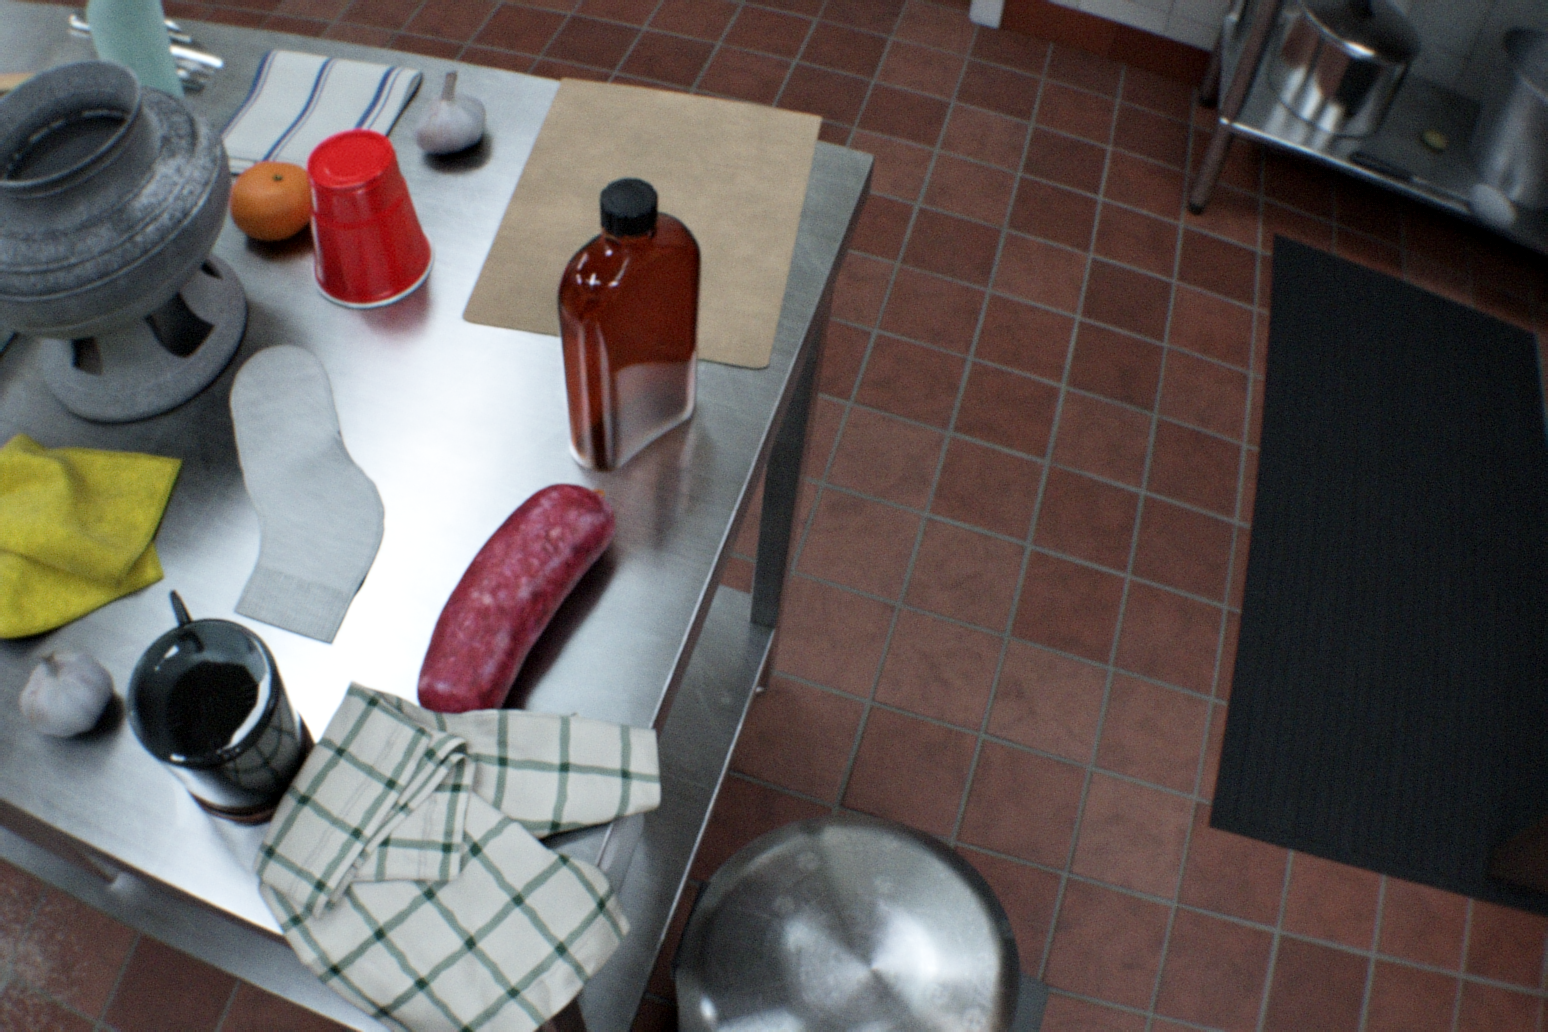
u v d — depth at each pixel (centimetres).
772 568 149.1
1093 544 192.1
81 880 139.9
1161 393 207.7
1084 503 195.8
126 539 82.3
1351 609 186.6
